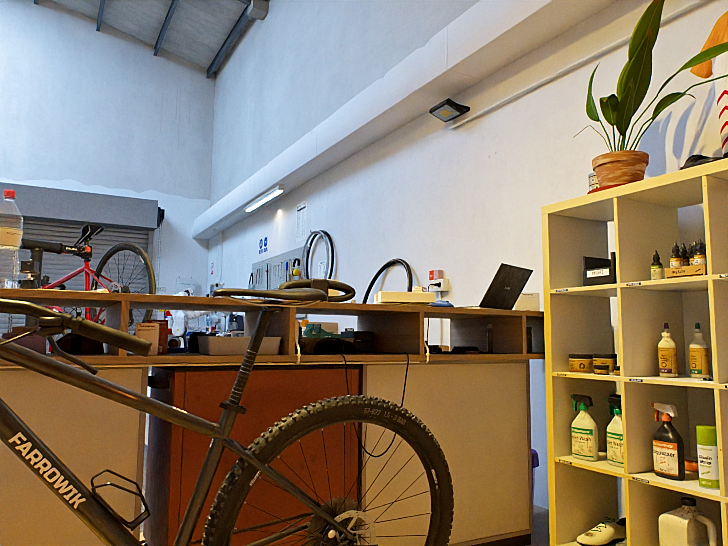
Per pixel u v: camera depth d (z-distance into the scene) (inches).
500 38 129.45
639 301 89.56
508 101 140.68
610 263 97.20
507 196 138.85
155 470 80.28
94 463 68.69
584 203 94.41
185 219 389.53
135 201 360.28
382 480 86.87
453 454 93.49
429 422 91.86
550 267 100.38
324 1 244.89
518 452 100.03
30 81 352.64
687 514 80.15
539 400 125.90
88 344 77.14
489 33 131.32
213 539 54.05
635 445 86.00
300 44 266.42
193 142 397.07
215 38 367.51
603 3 115.67
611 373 96.01
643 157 94.11
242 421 76.43
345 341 90.59
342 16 228.03
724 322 76.04
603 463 92.17
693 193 86.89
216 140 394.36
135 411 71.38
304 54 261.22
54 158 354.95
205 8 338.14
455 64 142.22
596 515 100.04
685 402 92.64
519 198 135.25
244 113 339.28
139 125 380.97
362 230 202.10
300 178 243.75
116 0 348.04
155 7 345.85
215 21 348.08
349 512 59.49
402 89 163.07
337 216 220.42
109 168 369.58
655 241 92.86
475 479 95.11
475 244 148.12
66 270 350.85
